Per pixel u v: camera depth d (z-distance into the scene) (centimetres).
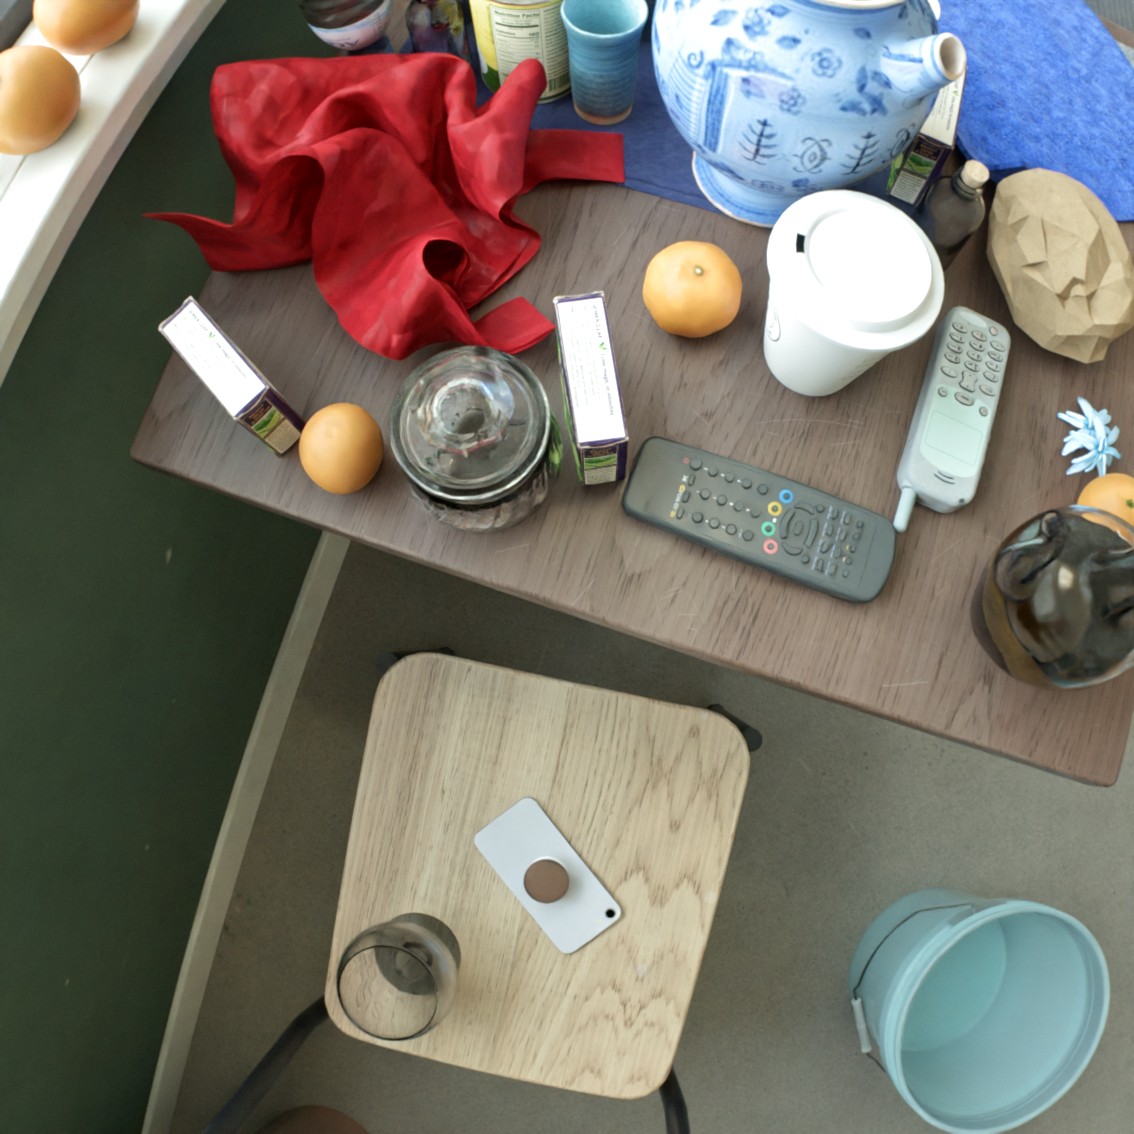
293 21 62.1
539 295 52.1
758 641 48.2
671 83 40.0
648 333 51.5
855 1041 111.4
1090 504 45.6
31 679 60.0
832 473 49.7
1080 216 44.1
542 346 51.5
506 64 50.5
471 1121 111.1
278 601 108.5
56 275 48.8
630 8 46.1
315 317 52.4
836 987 113.1
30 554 56.0
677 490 47.8
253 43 58.4
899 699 47.4
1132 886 113.2
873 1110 109.2
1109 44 54.9
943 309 51.4
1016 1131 107.0
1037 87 53.9
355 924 73.3
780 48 34.7
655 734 75.5
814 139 37.8
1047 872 114.5
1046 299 45.9
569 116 54.2
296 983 115.2
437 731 76.1
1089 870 114.1
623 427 42.9
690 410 50.6
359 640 123.5
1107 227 44.7
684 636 48.4
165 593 78.8
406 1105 111.7
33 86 35.6
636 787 74.8
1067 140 53.1
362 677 122.6
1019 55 54.5
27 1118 68.3
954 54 33.0
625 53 46.5
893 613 48.2
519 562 49.3
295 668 119.0
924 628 48.0
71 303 51.5
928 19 35.4
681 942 72.3
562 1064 70.6
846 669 47.8
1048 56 54.4
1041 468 49.4
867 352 39.7
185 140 56.3
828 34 34.0
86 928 77.3
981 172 41.8
